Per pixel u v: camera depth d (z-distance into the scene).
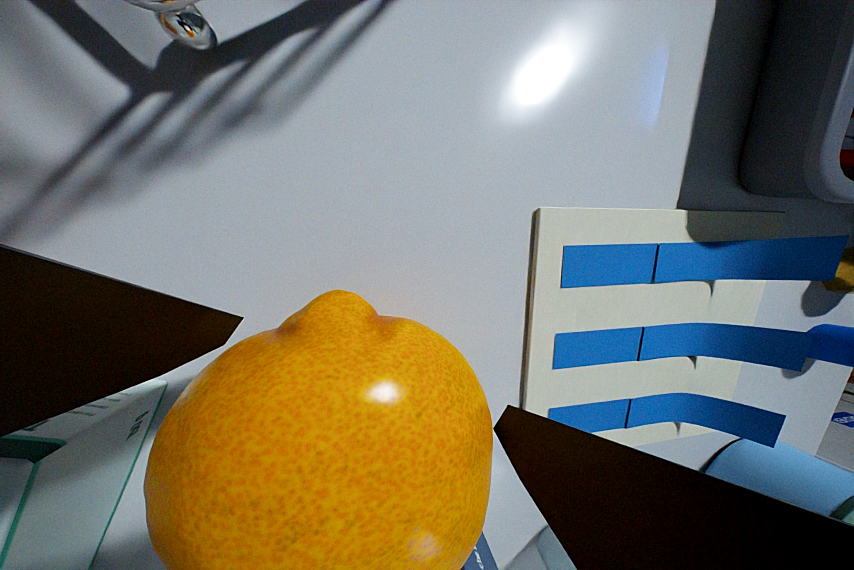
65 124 0.068
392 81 0.080
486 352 0.108
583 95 0.092
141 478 0.093
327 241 0.087
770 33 0.100
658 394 0.129
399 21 0.077
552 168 0.096
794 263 0.103
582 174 0.098
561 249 0.101
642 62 0.093
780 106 0.095
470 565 0.101
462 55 0.082
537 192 0.097
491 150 0.090
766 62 0.099
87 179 0.072
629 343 0.118
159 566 0.102
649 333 0.118
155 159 0.073
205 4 0.068
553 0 0.083
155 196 0.075
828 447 0.334
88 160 0.071
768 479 0.133
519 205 0.097
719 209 0.114
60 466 0.059
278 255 0.085
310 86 0.076
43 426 0.059
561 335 0.109
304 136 0.079
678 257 0.112
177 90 0.071
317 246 0.087
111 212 0.074
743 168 0.107
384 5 0.075
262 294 0.087
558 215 0.097
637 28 0.090
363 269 0.091
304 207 0.083
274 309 0.089
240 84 0.073
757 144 0.102
